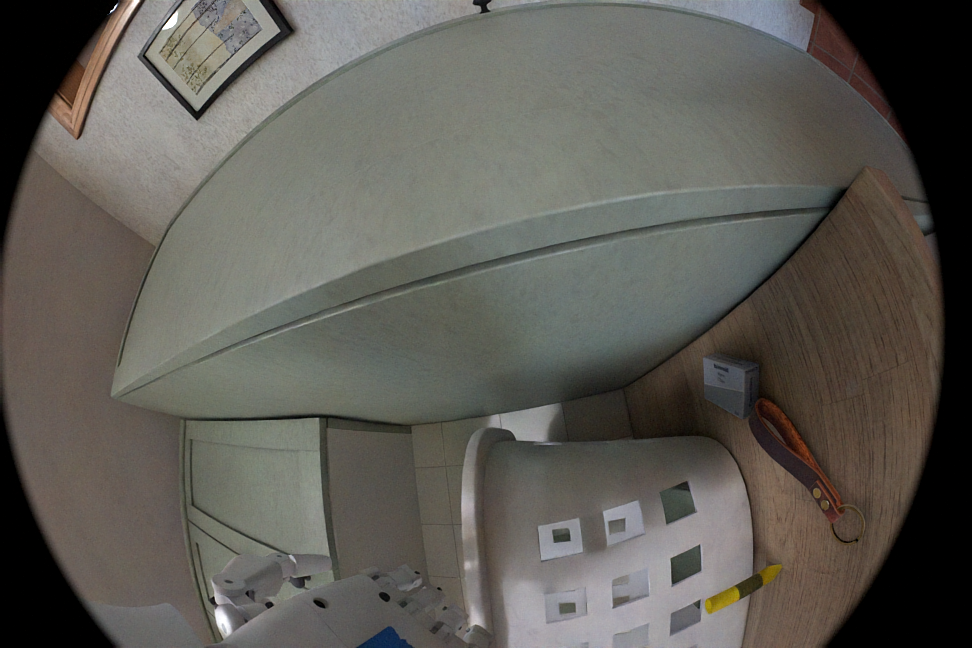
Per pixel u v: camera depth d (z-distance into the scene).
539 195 0.083
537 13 0.242
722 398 0.181
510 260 0.101
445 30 0.289
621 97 0.107
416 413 0.464
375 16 0.283
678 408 0.309
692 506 0.211
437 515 0.581
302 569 0.099
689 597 0.114
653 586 0.130
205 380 0.191
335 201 0.118
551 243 0.094
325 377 0.208
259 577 0.066
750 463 0.151
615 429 0.547
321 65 0.347
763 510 0.119
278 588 0.074
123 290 0.443
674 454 0.206
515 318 0.145
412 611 0.086
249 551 0.332
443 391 0.303
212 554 0.347
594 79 0.120
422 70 0.196
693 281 0.126
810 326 0.088
